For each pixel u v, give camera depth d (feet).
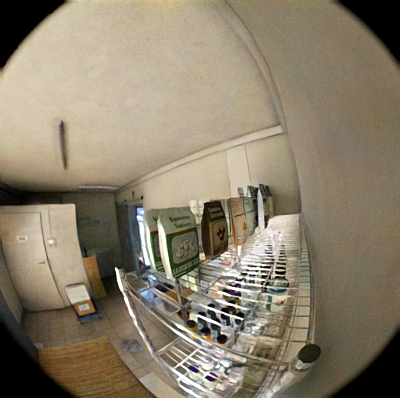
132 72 1.487
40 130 1.567
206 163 5.694
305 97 0.460
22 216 3.013
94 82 1.349
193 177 6.153
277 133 3.722
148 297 6.679
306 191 1.681
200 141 4.796
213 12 0.593
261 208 2.397
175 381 0.784
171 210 1.072
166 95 2.296
